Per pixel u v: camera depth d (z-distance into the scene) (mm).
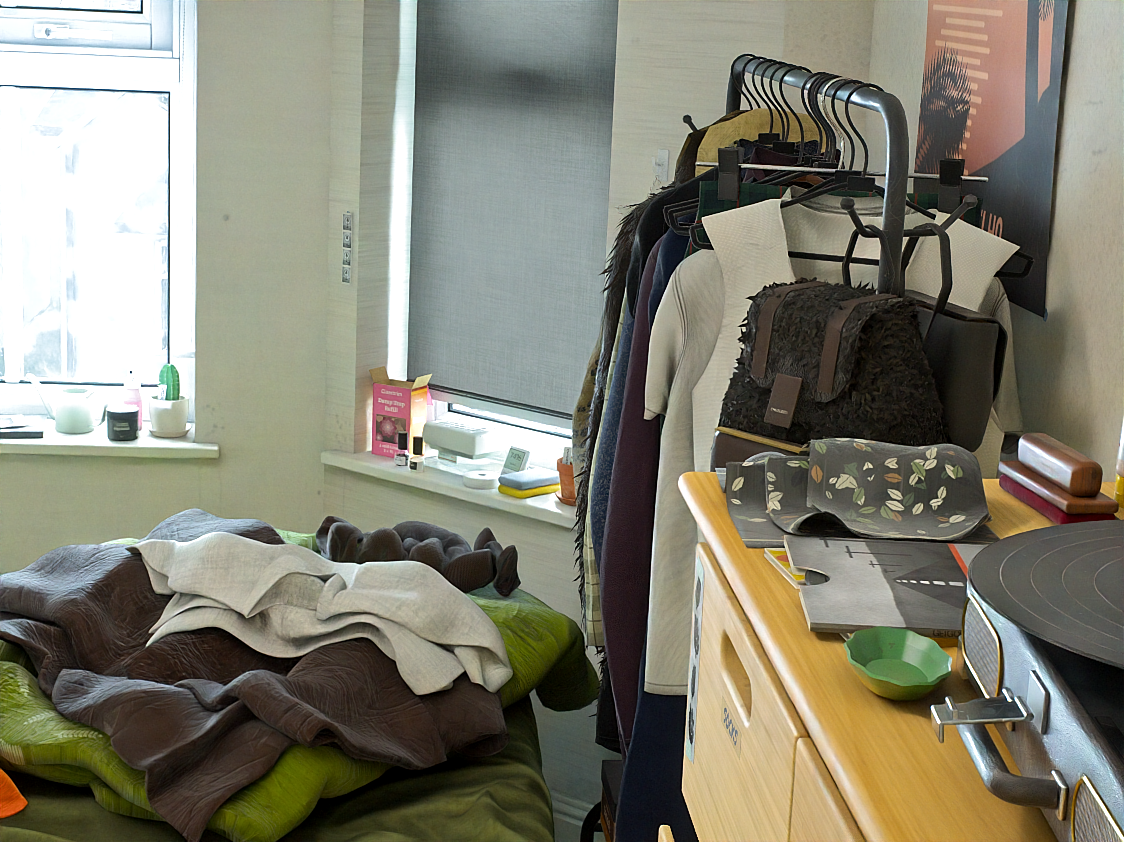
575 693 3134
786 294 2005
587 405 3082
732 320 2262
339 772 2497
